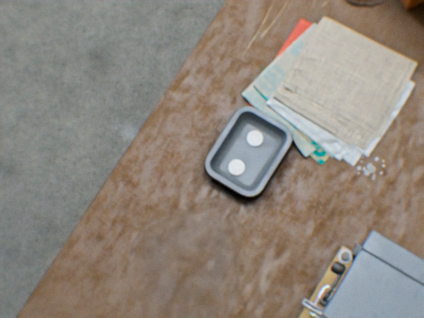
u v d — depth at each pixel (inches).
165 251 69.84
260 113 71.22
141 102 109.22
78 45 110.94
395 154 71.42
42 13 111.93
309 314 68.19
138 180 71.11
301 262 69.57
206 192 70.85
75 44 110.97
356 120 71.48
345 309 58.85
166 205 70.65
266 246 69.87
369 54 72.80
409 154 71.41
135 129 108.47
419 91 72.58
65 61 110.48
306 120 71.64
